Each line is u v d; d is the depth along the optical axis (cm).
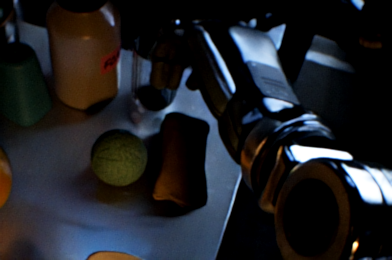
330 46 212.8
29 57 61.8
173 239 62.2
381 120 194.3
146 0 120.9
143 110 71.6
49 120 69.7
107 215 63.2
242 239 165.0
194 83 49.1
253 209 170.7
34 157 66.6
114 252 57.8
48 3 93.6
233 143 33.3
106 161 60.1
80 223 62.4
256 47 37.4
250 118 32.9
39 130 68.8
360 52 46.0
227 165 68.0
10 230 61.3
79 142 68.2
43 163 66.3
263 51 37.5
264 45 38.2
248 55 36.2
